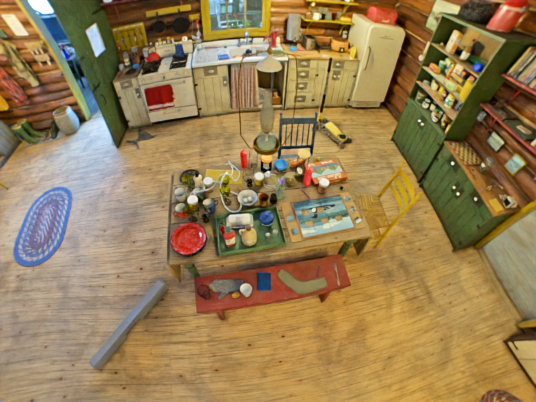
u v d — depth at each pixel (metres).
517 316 2.126
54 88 3.220
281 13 3.186
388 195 3.049
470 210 2.276
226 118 3.819
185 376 1.867
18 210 2.747
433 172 2.823
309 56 3.251
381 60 3.331
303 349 2.050
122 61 3.251
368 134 3.721
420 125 2.918
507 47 1.659
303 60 3.292
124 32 2.883
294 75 3.477
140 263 2.451
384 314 2.221
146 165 3.233
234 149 3.419
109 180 3.078
